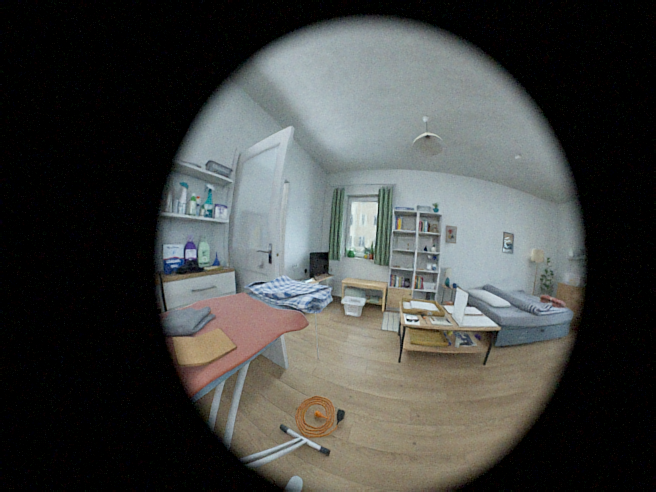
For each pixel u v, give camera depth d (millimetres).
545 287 1993
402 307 1483
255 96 822
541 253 1755
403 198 2655
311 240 2677
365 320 2109
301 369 1032
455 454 403
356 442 535
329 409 729
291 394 769
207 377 94
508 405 568
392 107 1216
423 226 2358
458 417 630
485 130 1143
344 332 1734
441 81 776
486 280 2398
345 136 1767
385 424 658
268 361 1003
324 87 951
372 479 341
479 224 2360
